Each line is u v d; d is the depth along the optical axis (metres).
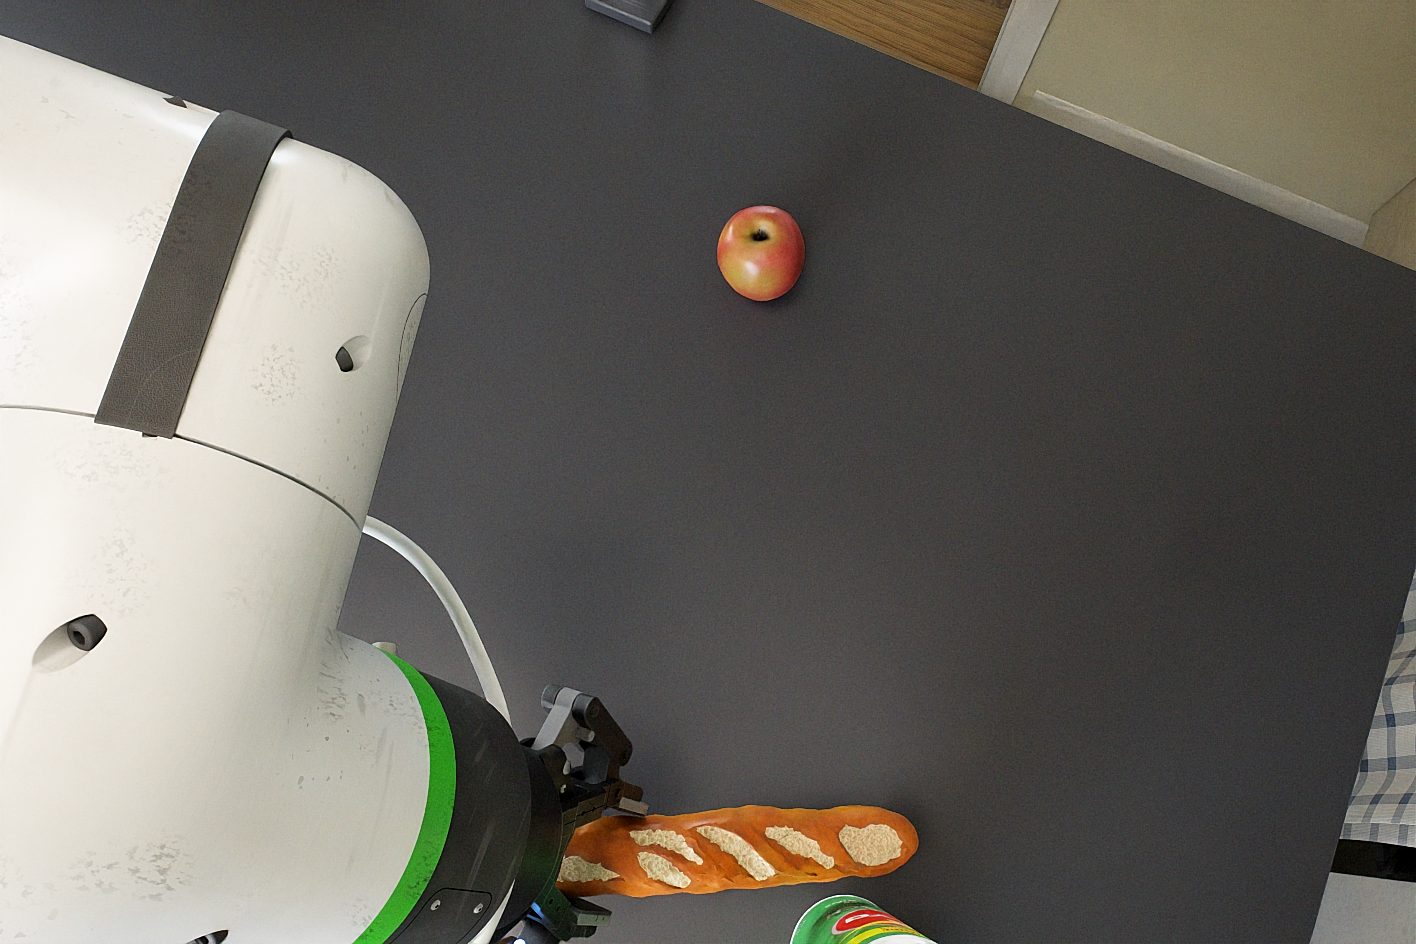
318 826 0.250
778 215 0.667
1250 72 1.404
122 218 0.238
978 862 0.596
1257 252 0.728
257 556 0.235
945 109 0.764
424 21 0.782
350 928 0.273
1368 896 0.818
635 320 0.705
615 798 0.475
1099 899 0.591
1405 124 1.365
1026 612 0.644
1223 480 0.673
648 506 0.662
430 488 0.664
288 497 0.243
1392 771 0.766
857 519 0.662
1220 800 0.609
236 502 0.232
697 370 0.693
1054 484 0.671
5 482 0.215
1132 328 0.708
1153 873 0.596
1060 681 0.630
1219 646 0.639
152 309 0.233
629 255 0.721
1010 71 1.585
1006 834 0.602
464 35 0.779
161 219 0.241
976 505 0.666
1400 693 0.771
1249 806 0.609
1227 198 0.742
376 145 0.747
